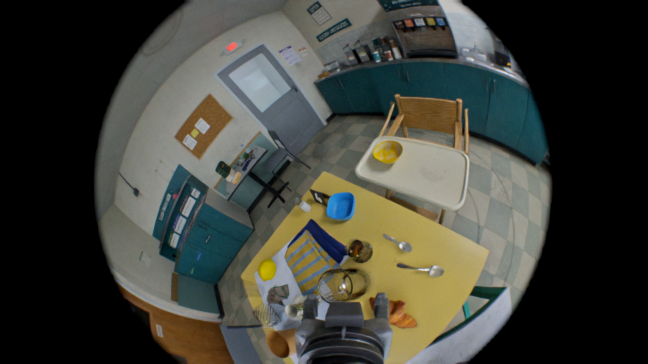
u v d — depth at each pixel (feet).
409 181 1.349
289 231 1.879
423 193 1.186
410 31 1.873
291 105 6.982
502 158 1.746
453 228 2.309
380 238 1.211
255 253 5.448
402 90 3.846
